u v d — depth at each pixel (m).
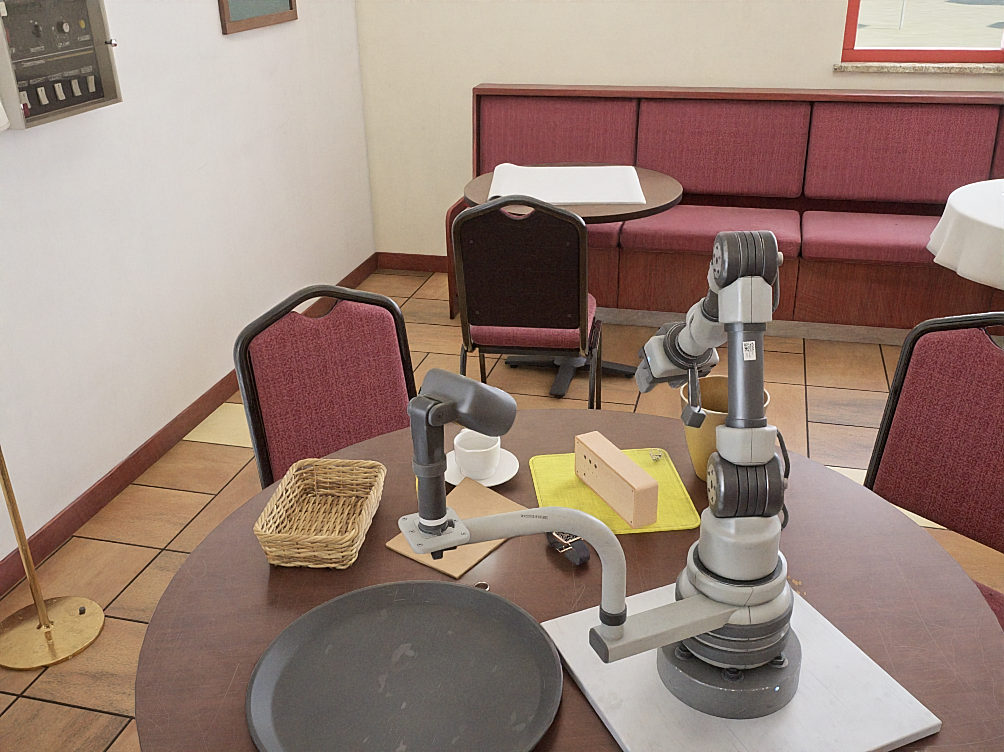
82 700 2.300
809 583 1.434
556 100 4.411
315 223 4.373
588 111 4.383
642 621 1.117
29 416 2.726
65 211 2.792
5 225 2.575
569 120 4.414
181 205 3.348
